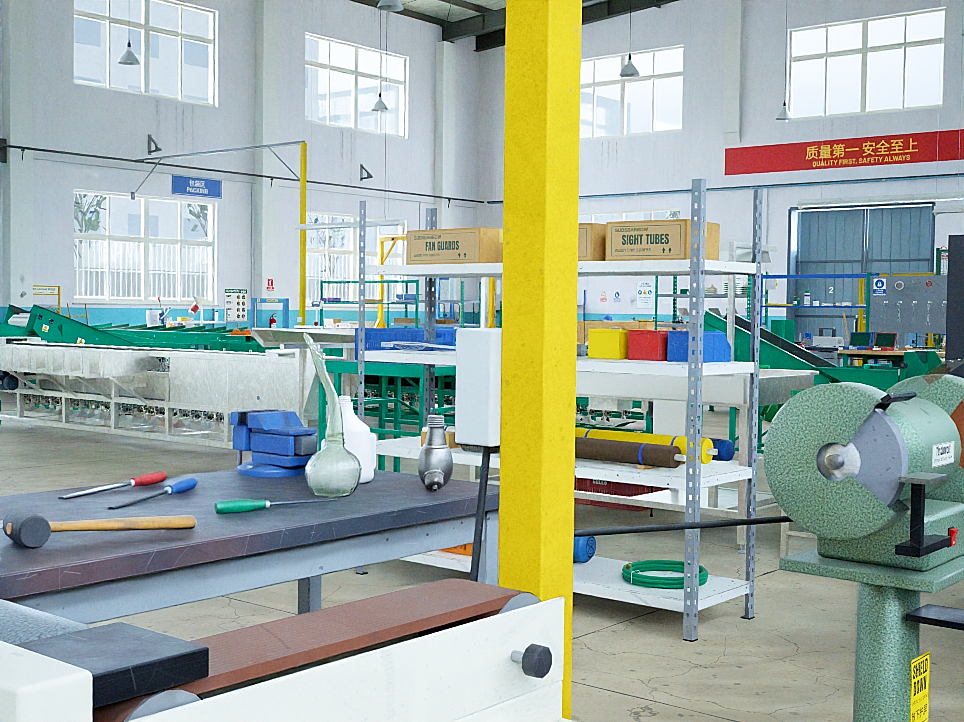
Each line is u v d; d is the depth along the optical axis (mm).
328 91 29378
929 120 25771
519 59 1768
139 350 10904
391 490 2726
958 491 2202
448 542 2672
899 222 26591
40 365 10954
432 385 6200
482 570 2776
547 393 1759
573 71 1781
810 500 1943
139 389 11202
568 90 1773
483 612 1266
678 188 29588
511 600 1299
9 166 22824
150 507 2454
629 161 30444
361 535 2467
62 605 1957
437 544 2645
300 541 2282
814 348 15209
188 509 2436
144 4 25345
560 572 1799
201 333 18770
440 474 2721
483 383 1797
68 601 1965
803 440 1949
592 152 31131
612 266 4915
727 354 5068
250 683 1169
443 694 1204
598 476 4979
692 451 4701
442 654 1200
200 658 978
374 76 30516
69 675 881
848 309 27357
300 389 9226
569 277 1791
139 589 2067
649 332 5052
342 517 2368
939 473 2058
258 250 27562
